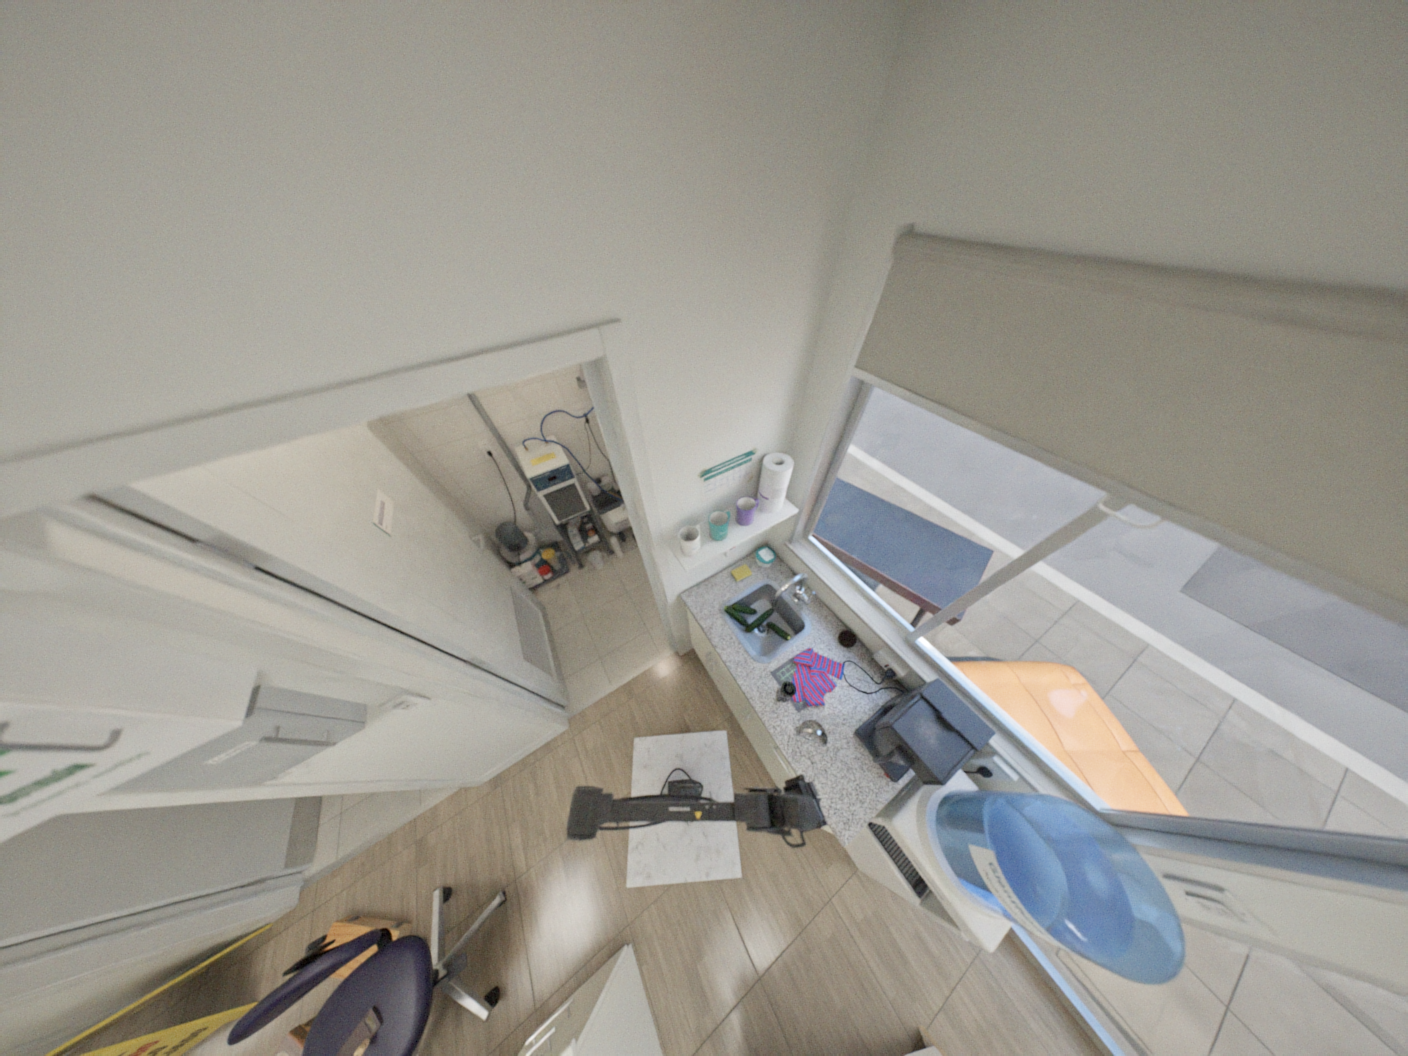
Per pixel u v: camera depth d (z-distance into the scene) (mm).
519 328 553
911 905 1538
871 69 577
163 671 584
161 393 413
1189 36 382
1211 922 767
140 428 423
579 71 414
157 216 341
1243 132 379
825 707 1258
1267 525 448
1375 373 358
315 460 919
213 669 647
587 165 470
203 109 319
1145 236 452
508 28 371
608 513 2720
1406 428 358
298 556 741
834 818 1059
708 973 1438
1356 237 358
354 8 323
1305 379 387
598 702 2120
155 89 304
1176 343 443
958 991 1393
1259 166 380
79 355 370
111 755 556
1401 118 325
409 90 364
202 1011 1452
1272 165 374
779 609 1633
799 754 1167
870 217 707
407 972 1176
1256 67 362
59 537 470
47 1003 1111
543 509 2675
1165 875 801
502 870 1659
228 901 1434
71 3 272
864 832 1282
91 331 364
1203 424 453
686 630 2029
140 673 559
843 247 779
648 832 1028
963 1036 1330
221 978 1503
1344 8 325
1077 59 440
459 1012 1408
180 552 575
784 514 1283
